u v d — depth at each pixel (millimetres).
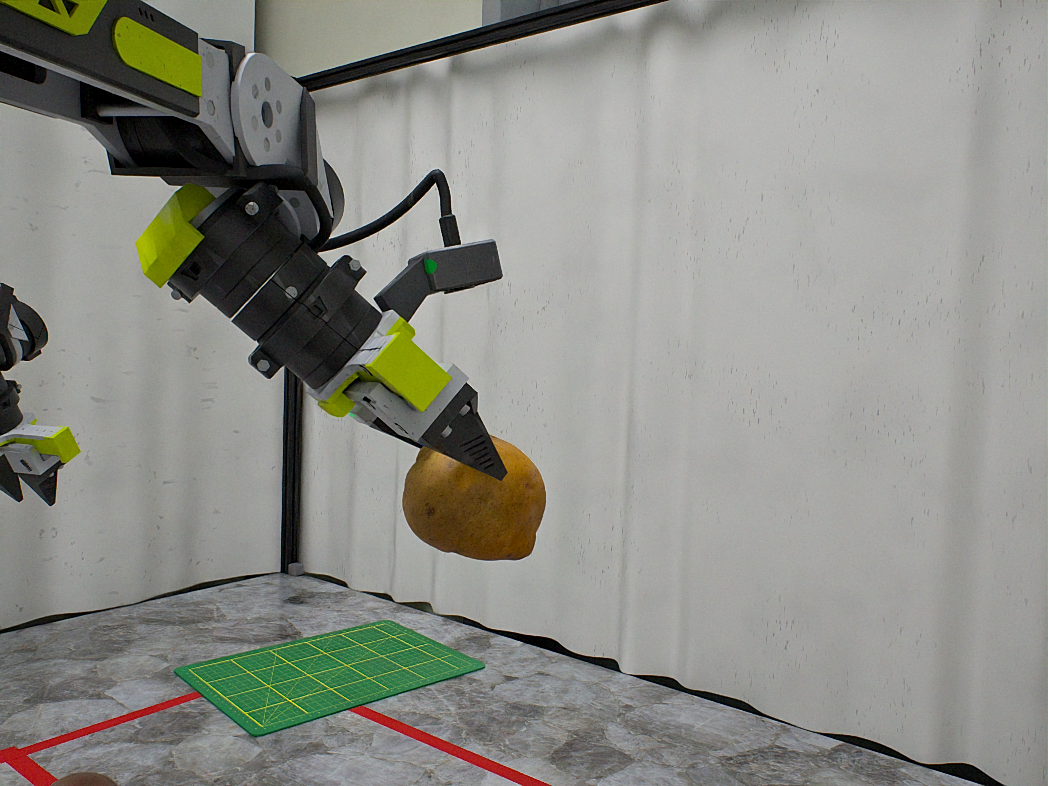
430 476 460
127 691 924
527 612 1151
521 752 816
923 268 826
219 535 1358
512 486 469
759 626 933
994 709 798
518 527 475
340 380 436
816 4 879
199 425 1316
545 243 1117
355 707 903
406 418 403
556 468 1126
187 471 1301
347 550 1367
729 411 954
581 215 1079
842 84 858
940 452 809
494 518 463
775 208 916
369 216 1305
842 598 873
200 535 1334
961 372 801
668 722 894
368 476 1319
